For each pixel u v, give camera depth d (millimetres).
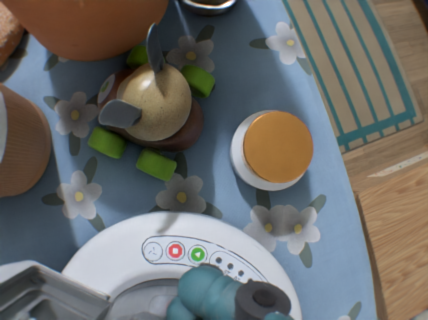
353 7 1226
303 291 253
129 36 211
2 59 238
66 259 244
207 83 234
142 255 213
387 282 721
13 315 125
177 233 219
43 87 252
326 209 258
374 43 1219
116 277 209
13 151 187
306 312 252
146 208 250
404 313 718
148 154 225
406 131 1207
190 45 261
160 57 173
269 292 61
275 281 221
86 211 248
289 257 254
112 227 225
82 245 246
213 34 262
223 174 255
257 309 56
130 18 186
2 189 197
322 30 1209
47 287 167
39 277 166
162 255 212
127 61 235
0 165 174
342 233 258
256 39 264
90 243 220
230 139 257
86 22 162
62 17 149
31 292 148
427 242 733
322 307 253
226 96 259
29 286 154
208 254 216
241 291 60
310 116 262
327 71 1197
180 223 222
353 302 254
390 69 1216
